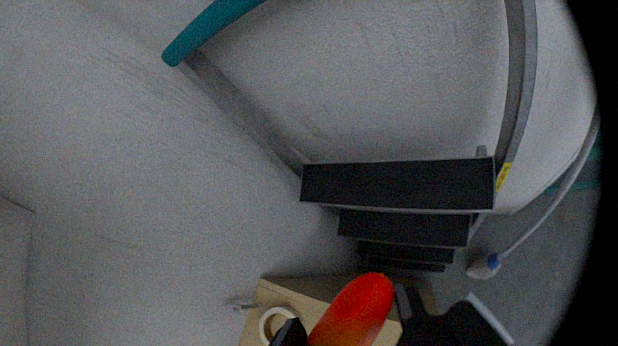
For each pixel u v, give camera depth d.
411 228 0.422
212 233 0.408
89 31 0.253
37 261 0.192
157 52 0.340
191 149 0.386
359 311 0.079
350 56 0.251
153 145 0.338
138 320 0.286
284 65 0.310
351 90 0.313
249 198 0.477
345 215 0.565
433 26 0.153
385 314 0.075
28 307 0.159
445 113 0.263
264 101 0.421
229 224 0.437
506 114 0.127
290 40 0.260
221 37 0.285
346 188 0.370
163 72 0.349
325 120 0.421
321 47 0.255
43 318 0.172
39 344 0.146
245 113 0.354
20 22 0.163
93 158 0.270
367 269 1.001
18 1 0.148
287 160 0.425
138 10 0.252
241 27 0.259
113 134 0.292
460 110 0.238
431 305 0.317
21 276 0.141
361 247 0.690
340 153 0.543
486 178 0.189
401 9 0.157
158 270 0.327
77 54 0.245
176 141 0.366
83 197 0.256
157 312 0.313
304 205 0.625
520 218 0.435
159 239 0.335
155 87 0.340
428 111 0.280
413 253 0.545
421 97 0.261
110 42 0.281
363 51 0.235
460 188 0.220
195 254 0.379
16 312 0.101
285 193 0.564
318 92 0.346
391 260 0.752
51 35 0.209
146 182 0.327
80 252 0.243
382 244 0.636
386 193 0.314
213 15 0.185
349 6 0.183
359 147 0.480
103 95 0.280
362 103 0.333
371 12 0.179
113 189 0.289
